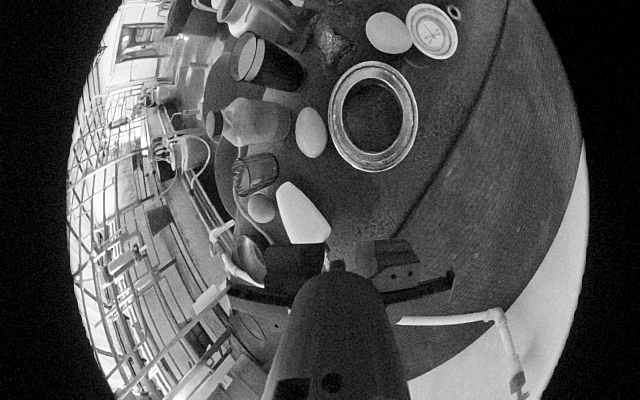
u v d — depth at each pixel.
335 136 0.260
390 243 0.100
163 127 1.528
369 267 0.115
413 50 0.192
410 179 0.260
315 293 0.067
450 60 0.168
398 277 0.089
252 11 0.521
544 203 0.103
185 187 1.340
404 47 0.173
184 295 1.777
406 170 0.259
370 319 0.053
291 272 0.108
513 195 0.154
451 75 0.177
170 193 1.199
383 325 0.054
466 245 0.223
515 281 0.170
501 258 0.187
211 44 1.249
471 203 0.204
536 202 0.119
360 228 0.324
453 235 0.232
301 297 0.072
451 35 0.141
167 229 1.357
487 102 0.146
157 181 1.246
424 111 0.219
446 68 0.177
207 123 0.182
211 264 1.142
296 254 0.106
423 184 0.252
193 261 1.037
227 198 0.982
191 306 1.765
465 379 0.205
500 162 0.159
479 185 0.190
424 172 0.246
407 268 0.087
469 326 0.248
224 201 0.955
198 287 1.112
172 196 1.202
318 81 0.275
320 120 0.260
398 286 0.090
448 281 0.086
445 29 0.144
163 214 1.064
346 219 0.331
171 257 1.879
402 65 0.210
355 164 0.257
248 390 0.800
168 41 1.892
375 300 0.067
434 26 0.153
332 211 0.339
